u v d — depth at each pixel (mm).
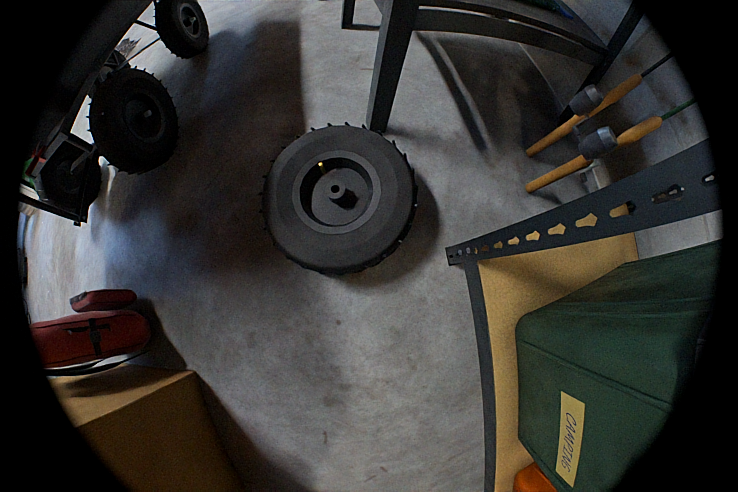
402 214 409
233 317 464
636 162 361
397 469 392
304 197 443
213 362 440
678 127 189
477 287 367
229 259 488
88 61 180
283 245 399
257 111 565
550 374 226
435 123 557
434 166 533
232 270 484
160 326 449
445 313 471
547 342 240
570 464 134
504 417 307
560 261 363
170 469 198
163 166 537
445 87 584
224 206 512
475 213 513
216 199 515
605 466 80
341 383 441
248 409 420
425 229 505
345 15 603
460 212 513
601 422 114
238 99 577
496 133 557
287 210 413
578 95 286
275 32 647
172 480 182
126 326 345
